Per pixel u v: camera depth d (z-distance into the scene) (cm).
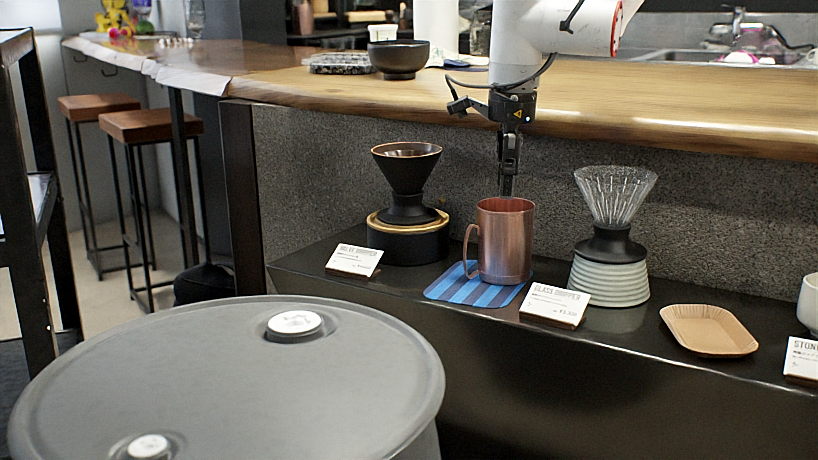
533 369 114.7
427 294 121.3
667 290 121.2
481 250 124.9
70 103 303.6
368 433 75.5
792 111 118.5
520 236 121.7
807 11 306.8
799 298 105.1
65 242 218.9
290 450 73.0
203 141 330.0
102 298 299.2
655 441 110.5
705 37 323.8
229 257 341.1
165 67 205.1
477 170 140.4
